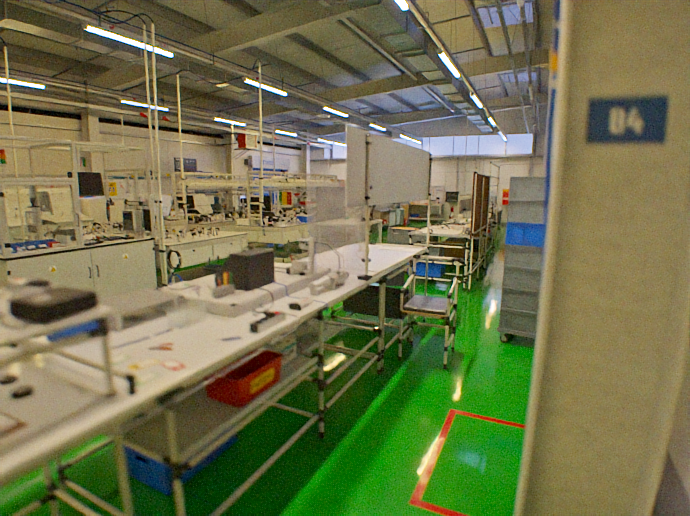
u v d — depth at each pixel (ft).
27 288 4.986
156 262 19.556
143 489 7.351
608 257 3.776
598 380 3.977
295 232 28.007
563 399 4.156
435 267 23.096
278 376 7.702
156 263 19.567
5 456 3.518
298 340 11.272
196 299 7.983
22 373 5.180
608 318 3.855
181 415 6.511
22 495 7.001
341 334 15.591
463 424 9.598
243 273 8.518
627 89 3.490
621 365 3.862
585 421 4.088
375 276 11.241
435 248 22.921
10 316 4.146
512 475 7.801
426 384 11.614
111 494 7.181
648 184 3.537
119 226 23.851
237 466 8.087
